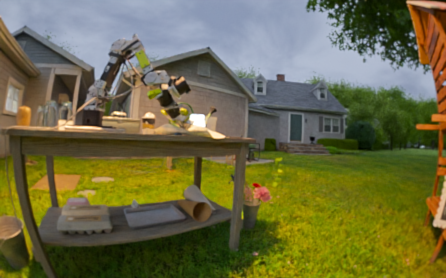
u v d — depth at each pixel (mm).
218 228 1258
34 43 2801
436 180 529
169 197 1927
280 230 1188
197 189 1217
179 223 870
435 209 408
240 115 7207
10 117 2160
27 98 3004
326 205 1637
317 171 3804
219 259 893
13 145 313
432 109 16693
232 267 803
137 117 4736
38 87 3238
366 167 3940
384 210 1161
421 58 661
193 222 897
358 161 5382
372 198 1599
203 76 6062
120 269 662
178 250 959
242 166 972
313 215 1362
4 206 612
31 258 372
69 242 465
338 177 2974
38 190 1242
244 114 7338
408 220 800
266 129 10688
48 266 334
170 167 3446
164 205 1058
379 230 862
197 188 1234
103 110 650
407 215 890
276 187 2521
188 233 1170
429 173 2000
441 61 315
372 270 484
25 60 2099
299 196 2050
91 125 568
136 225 775
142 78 612
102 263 658
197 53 5581
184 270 747
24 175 353
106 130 568
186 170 3656
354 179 2761
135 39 605
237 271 777
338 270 608
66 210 616
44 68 3277
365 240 826
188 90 654
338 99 32057
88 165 3095
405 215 885
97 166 3078
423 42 530
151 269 729
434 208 429
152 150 677
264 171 3858
